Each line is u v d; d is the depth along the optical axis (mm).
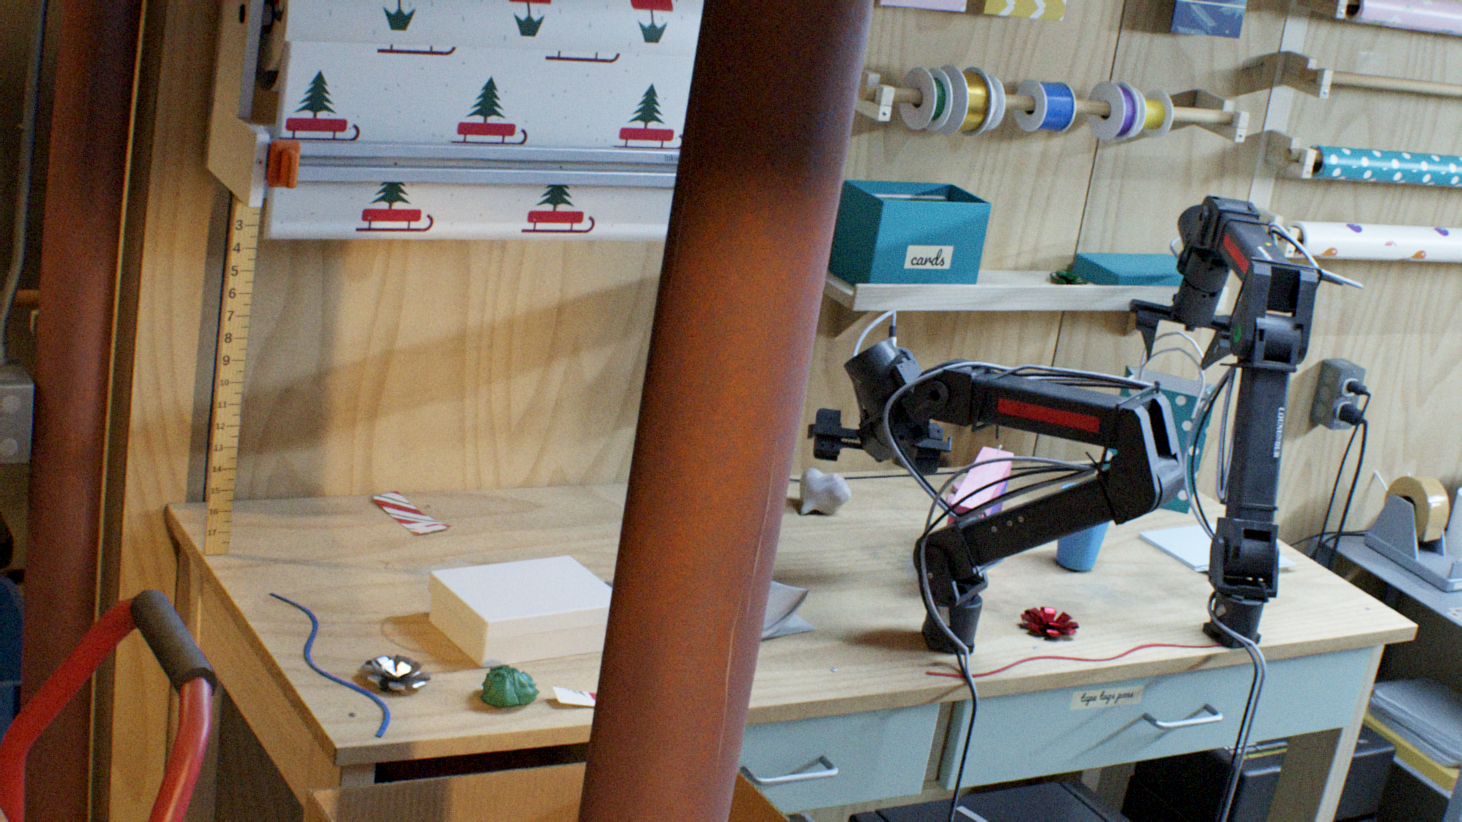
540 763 2388
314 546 2575
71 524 2580
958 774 2520
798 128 1172
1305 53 3251
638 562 1262
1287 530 3600
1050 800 3322
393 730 2191
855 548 2842
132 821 2749
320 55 2364
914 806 3241
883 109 2799
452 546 2642
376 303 2666
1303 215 3366
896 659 2545
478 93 2471
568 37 2499
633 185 2579
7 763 1778
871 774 2517
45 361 2517
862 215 2879
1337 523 3657
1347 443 3599
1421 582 3487
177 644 1615
